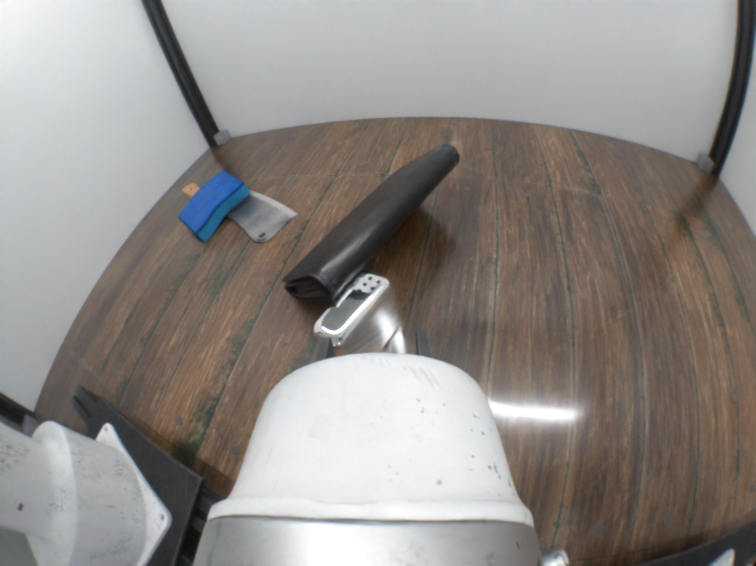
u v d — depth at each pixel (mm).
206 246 390
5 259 233
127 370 286
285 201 409
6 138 187
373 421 64
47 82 223
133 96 411
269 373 255
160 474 172
